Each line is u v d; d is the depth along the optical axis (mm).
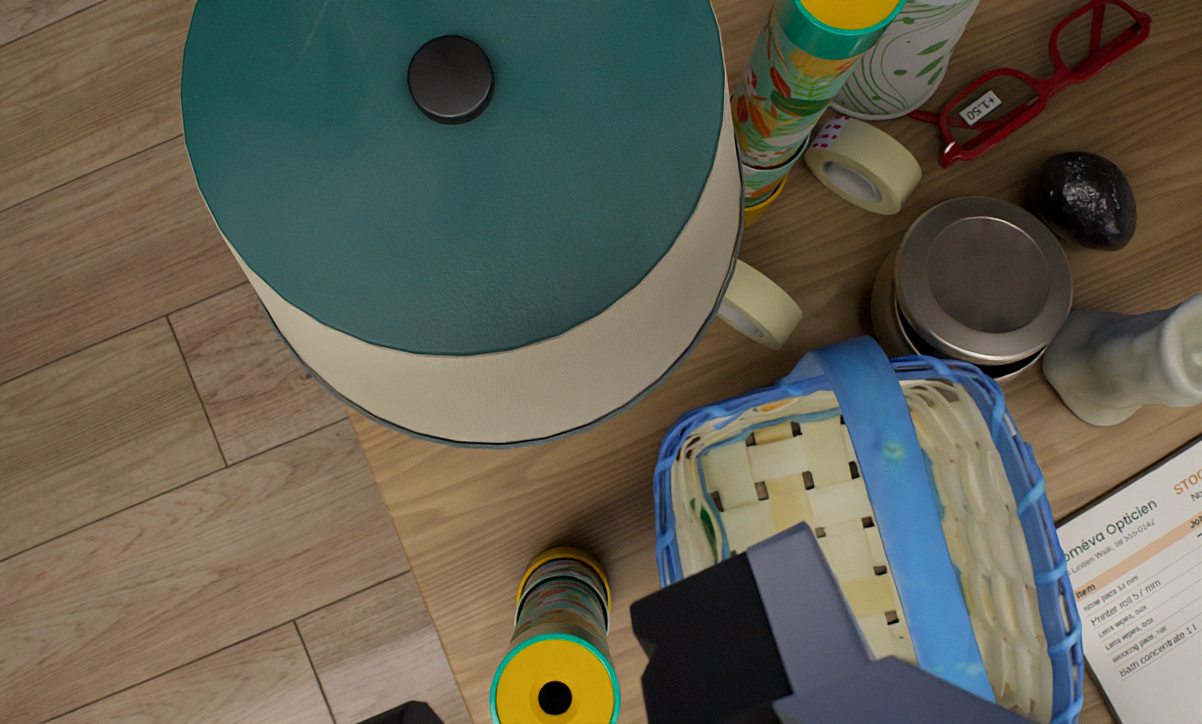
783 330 514
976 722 55
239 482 1298
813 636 67
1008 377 514
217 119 224
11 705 1281
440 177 223
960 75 566
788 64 348
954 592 322
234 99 224
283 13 225
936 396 474
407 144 224
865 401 321
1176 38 568
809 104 376
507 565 550
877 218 561
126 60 1330
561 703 325
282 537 1295
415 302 222
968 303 498
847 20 313
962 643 321
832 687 63
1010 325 496
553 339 224
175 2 1335
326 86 224
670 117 224
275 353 1309
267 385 1306
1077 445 554
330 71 225
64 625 1287
